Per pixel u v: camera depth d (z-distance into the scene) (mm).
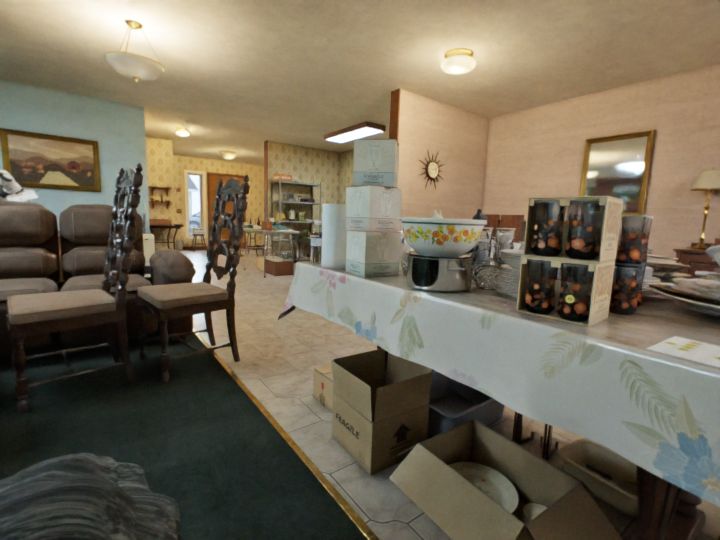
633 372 673
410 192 4353
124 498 368
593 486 1346
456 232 1089
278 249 7509
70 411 1787
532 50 3094
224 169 10030
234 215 2419
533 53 3147
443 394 2065
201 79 4032
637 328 810
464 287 1153
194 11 2693
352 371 1673
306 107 4887
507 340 871
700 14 2540
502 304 999
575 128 4200
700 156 3375
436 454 1360
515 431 1625
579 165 4182
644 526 994
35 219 2642
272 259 6321
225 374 2242
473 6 2498
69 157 4788
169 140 7402
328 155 7942
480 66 3433
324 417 1798
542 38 2895
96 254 2828
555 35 2845
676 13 2531
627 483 1411
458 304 992
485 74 3611
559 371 770
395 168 1407
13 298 1960
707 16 2562
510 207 4880
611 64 3322
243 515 1202
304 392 2046
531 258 893
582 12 2537
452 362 994
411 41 3002
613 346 699
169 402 1894
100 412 1785
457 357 983
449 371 1000
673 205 3539
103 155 5002
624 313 948
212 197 9931
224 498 1271
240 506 1238
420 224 1112
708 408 594
